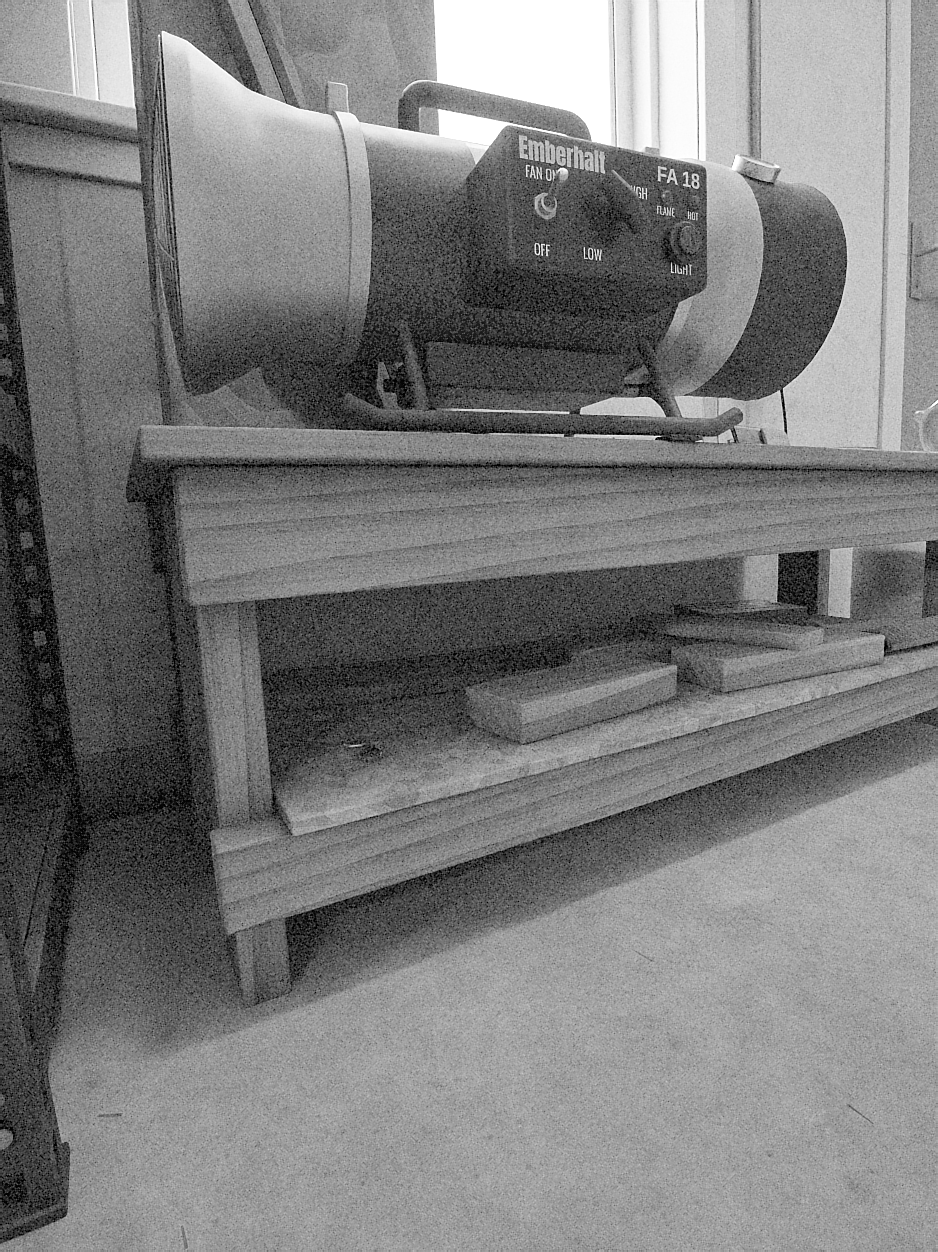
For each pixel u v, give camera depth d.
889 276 1.524
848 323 1.488
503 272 0.444
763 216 0.563
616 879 0.663
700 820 0.783
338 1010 0.496
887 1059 0.425
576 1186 0.353
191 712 0.718
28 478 0.724
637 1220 0.333
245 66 0.598
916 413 0.936
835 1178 0.348
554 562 0.544
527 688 0.632
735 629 0.803
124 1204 0.349
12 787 0.706
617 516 0.570
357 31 0.666
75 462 0.796
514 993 0.507
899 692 0.829
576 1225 0.332
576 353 0.569
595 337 0.574
